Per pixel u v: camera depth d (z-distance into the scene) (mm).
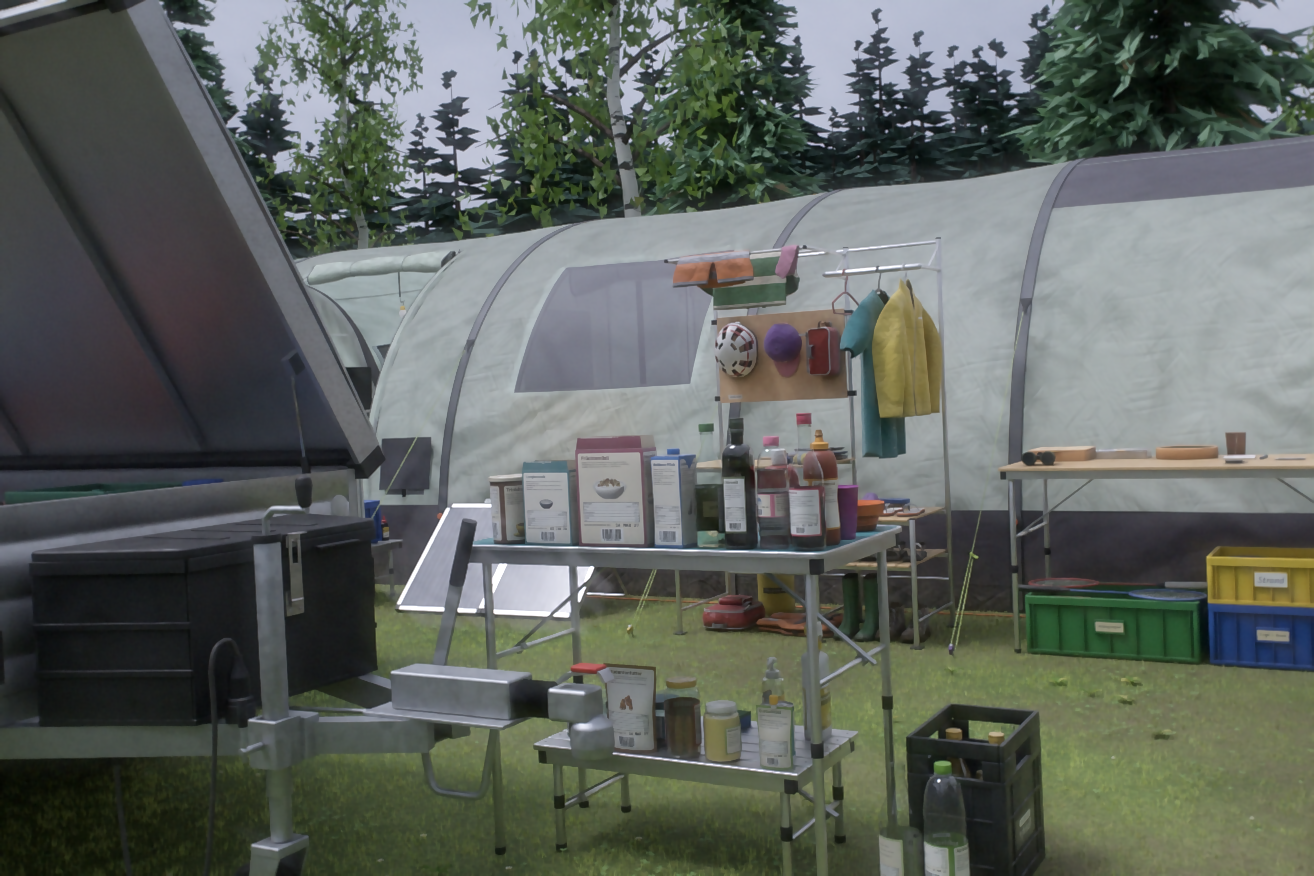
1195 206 5982
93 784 3723
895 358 5054
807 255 5699
